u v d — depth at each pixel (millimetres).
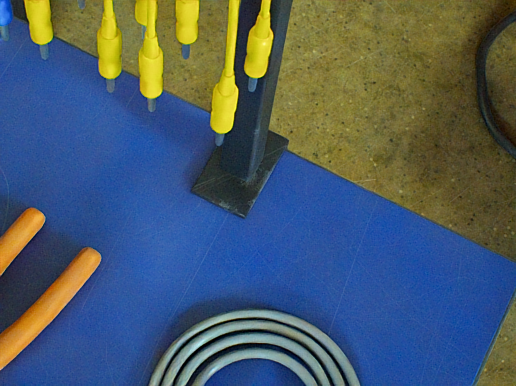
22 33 781
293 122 1629
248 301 716
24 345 686
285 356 697
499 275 735
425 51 1692
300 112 1636
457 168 1620
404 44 1694
